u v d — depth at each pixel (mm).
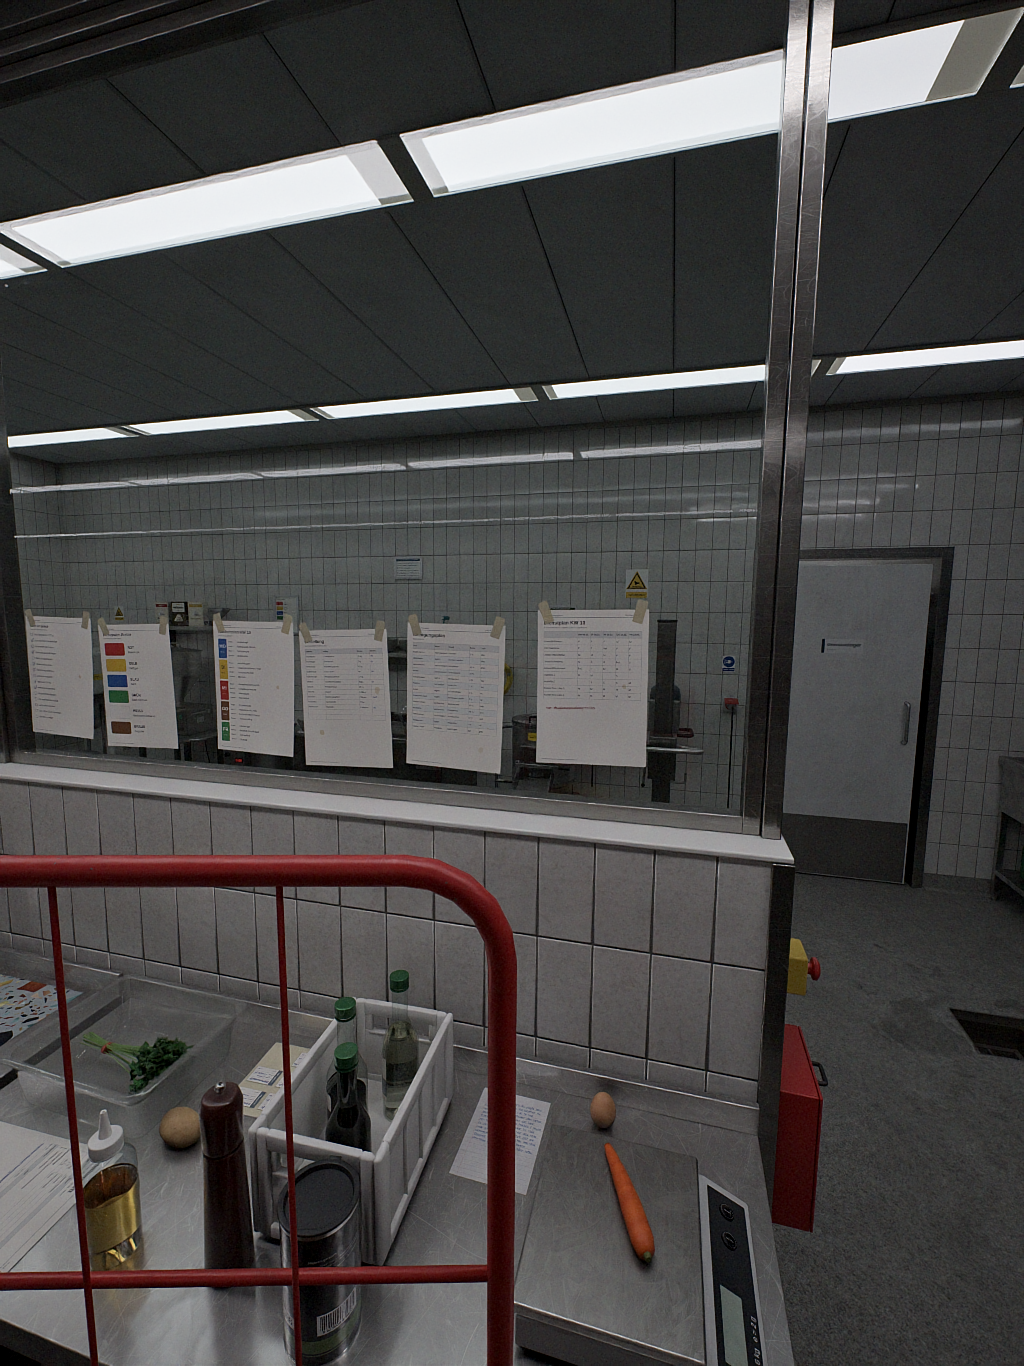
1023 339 2739
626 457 3991
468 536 4344
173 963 1359
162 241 2073
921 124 1567
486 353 2971
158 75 1440
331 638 1274
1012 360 3003
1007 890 3690
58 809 1399
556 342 2838
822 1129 2023
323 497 4615
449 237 2049
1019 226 1974
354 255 2161
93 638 5380
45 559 5179
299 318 2624
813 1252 1632
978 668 3595
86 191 1838
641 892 1050
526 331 2729
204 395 3570
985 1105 2128
